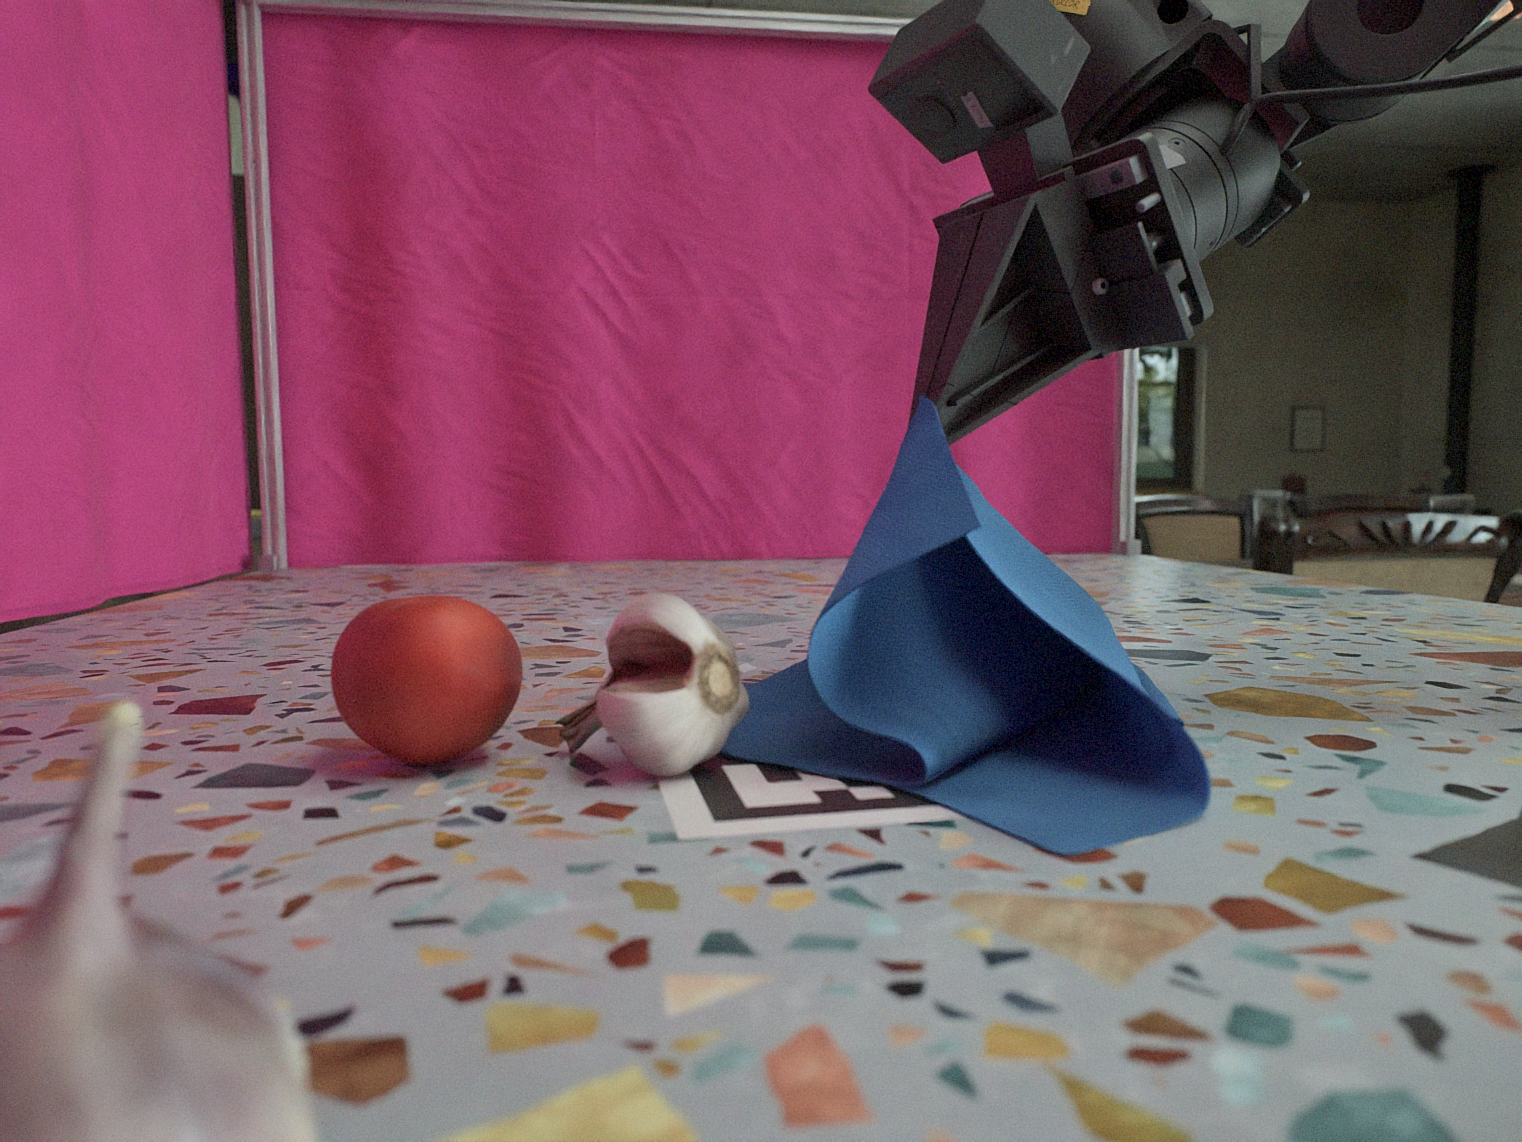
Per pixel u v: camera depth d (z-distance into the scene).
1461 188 6.194
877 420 1.300
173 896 0.241
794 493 1.282
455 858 0.264
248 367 3.793
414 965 0.205
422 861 0.262
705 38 1.220
